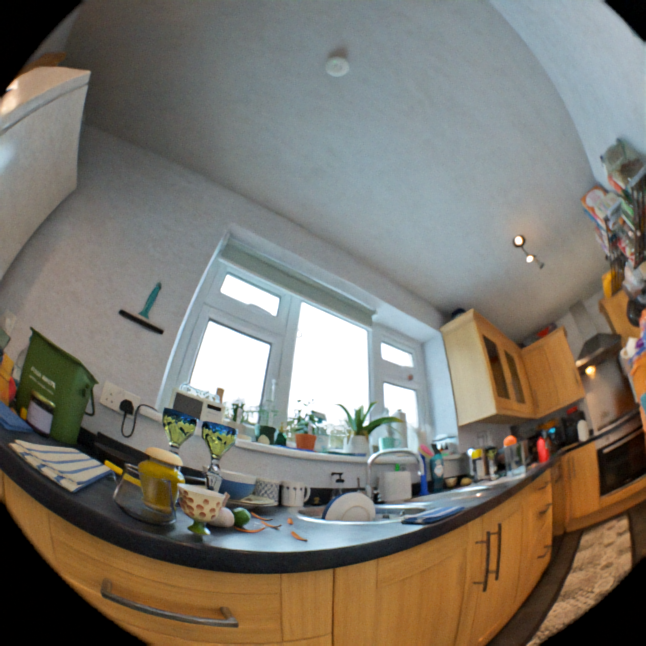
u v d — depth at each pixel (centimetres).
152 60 63.8
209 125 106.2
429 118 105.8
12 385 15.8
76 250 62.9
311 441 101.8
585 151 94.0
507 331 259.5
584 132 79.0
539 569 42.1
